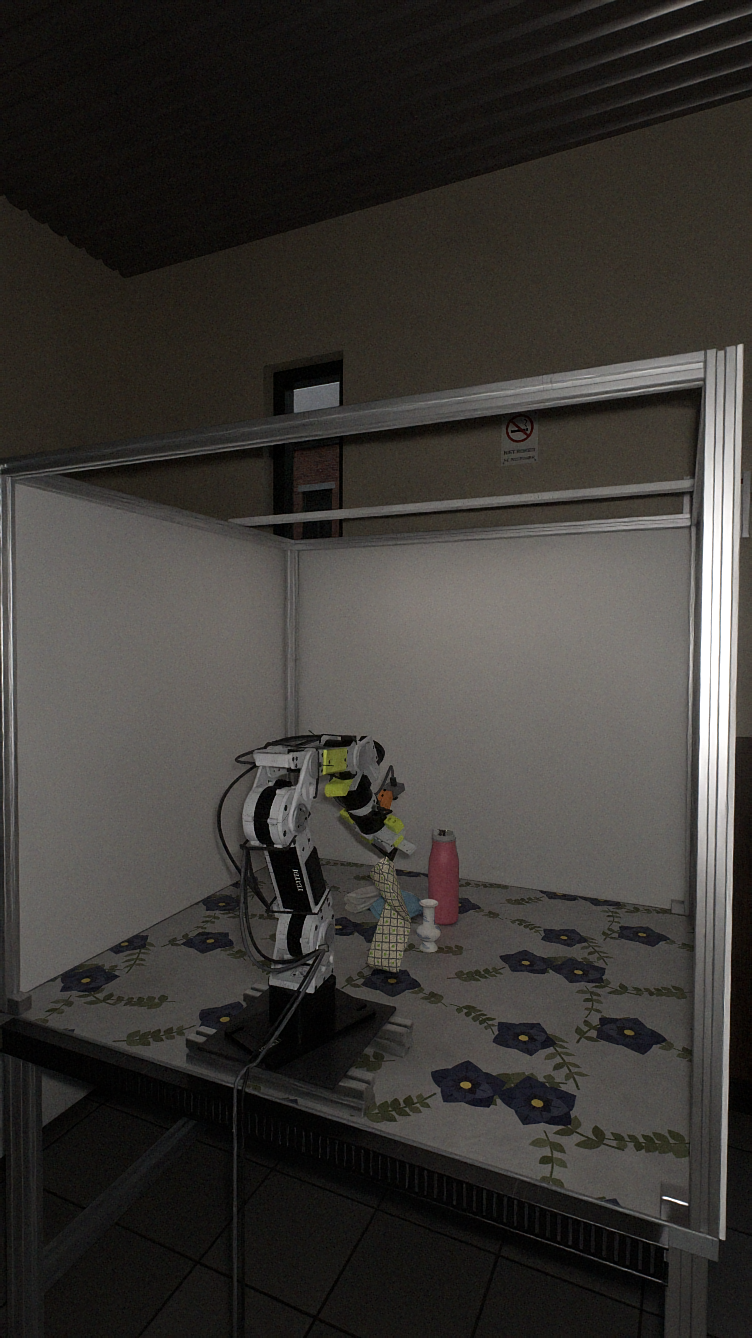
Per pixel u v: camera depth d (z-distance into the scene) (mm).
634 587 1709
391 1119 936
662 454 2069
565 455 2188
